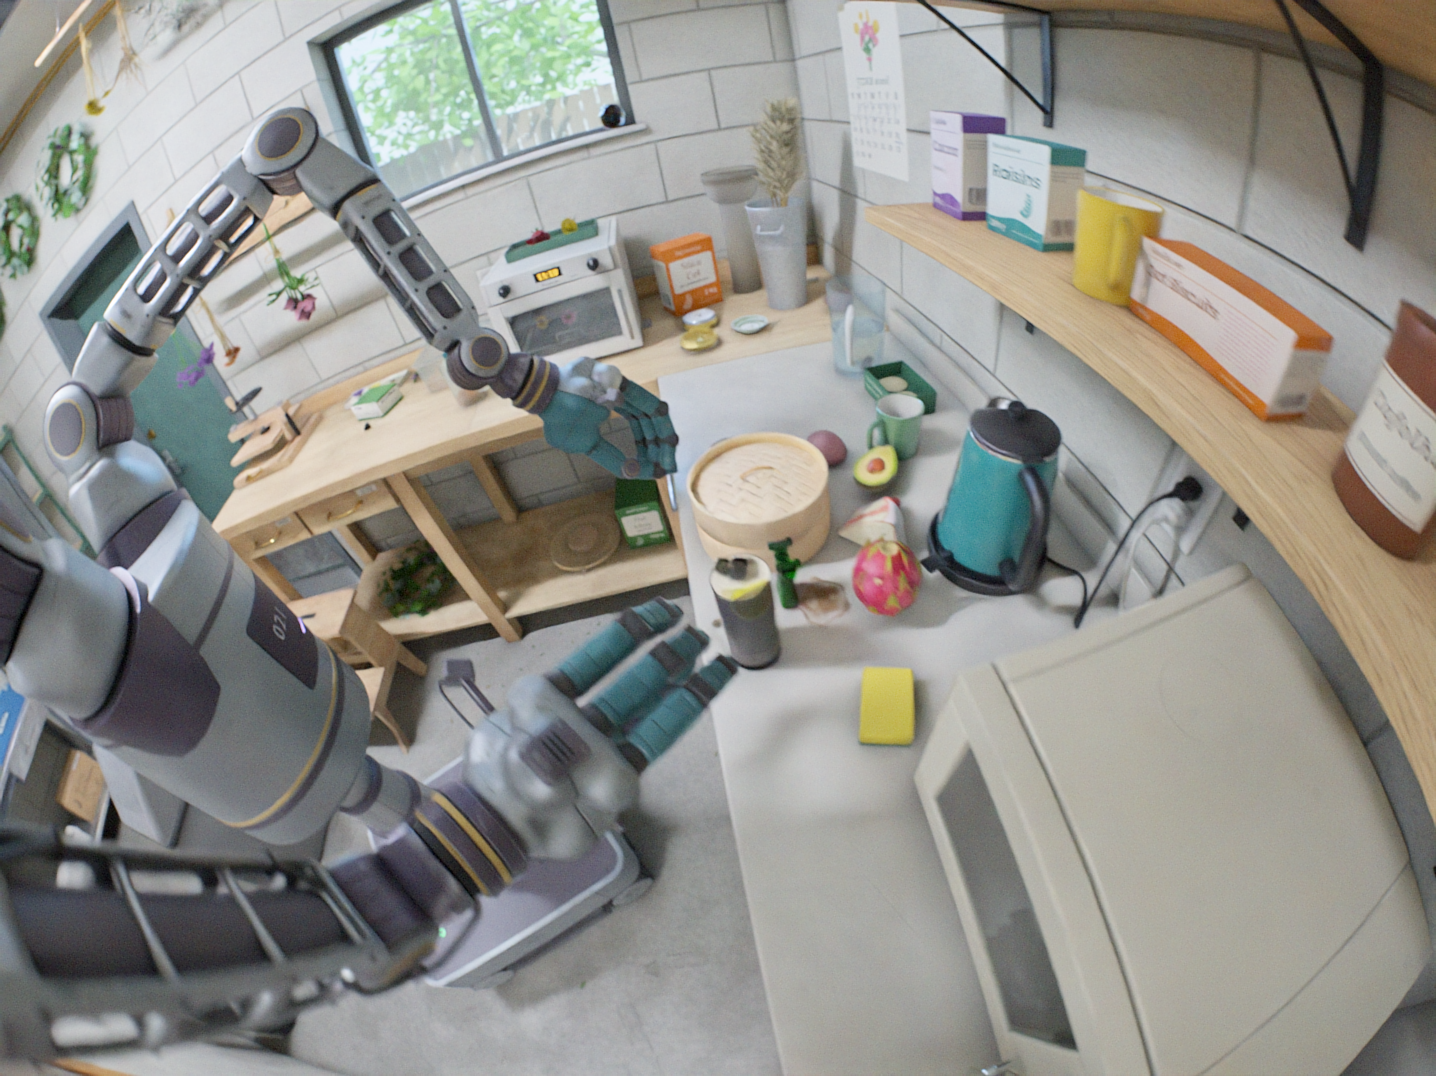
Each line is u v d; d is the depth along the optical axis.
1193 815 0.233
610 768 0.331
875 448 0.863
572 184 1.349
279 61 0.766
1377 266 0.154
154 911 0.091
